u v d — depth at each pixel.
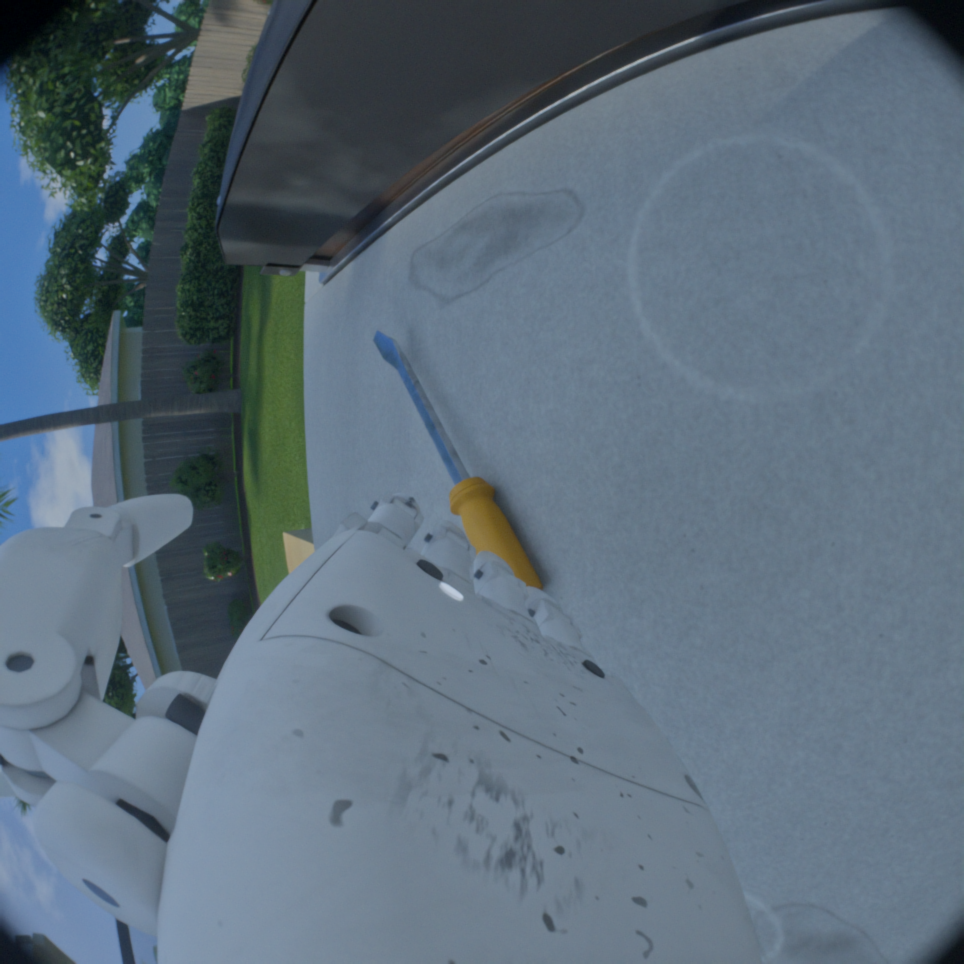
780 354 0.121
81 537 0.054
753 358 0.129
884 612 0.100
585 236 0.175
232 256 0.324
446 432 0.276
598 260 0.172
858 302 0.096
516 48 0.125
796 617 0.126
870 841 0.090
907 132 0.061
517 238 0.207
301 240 0.320
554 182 0.182
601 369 0.181
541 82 0.149
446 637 0.055
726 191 0.121
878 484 0.101
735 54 0.095
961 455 0.077
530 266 0.203
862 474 0.105
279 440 4.260
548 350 0.203
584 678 0.075
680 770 0.056
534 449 0.218
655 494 0.168
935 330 0.078
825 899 0.098
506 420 0.232
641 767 0.050
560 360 0.198
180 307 5.779
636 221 0.154
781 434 0.126
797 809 0.119
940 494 0.084
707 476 0.150
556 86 0.160
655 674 0.175
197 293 5.864
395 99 0.159
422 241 0.275
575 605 0.208
